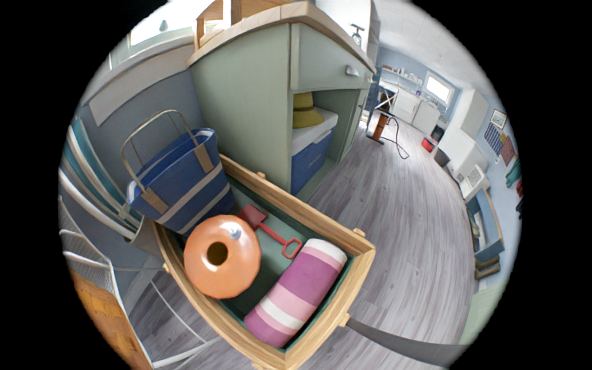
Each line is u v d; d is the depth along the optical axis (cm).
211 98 28.0
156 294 36.3
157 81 14.8
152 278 41.1
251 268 22.4
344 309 17.2
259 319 20.1
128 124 15.0
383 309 39.6
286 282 26.0
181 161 20.8
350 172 93.2
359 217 71.1
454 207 74.8
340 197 79.3
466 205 74.1
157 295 36.2
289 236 42.7
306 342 16.3
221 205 39.4
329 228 29.4
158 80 14.8
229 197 41.4
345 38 10.8
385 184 87.8
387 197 80.2
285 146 26.7
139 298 29.1
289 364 11.2
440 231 61.0
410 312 33.9
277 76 15.4
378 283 48.5
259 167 39.3
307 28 7.5
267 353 14.3
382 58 175.1
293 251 39.8
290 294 23.4
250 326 18.9
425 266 48.4
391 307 39.2
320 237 36.7
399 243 60.1
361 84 38.8
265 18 5.7
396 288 45.0
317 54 12.8
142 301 28.9
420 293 39.0
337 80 22.6
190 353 11.5
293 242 41.6
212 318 15.7
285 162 30.4
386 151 118.5
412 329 26.1
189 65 18.3
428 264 48.6
